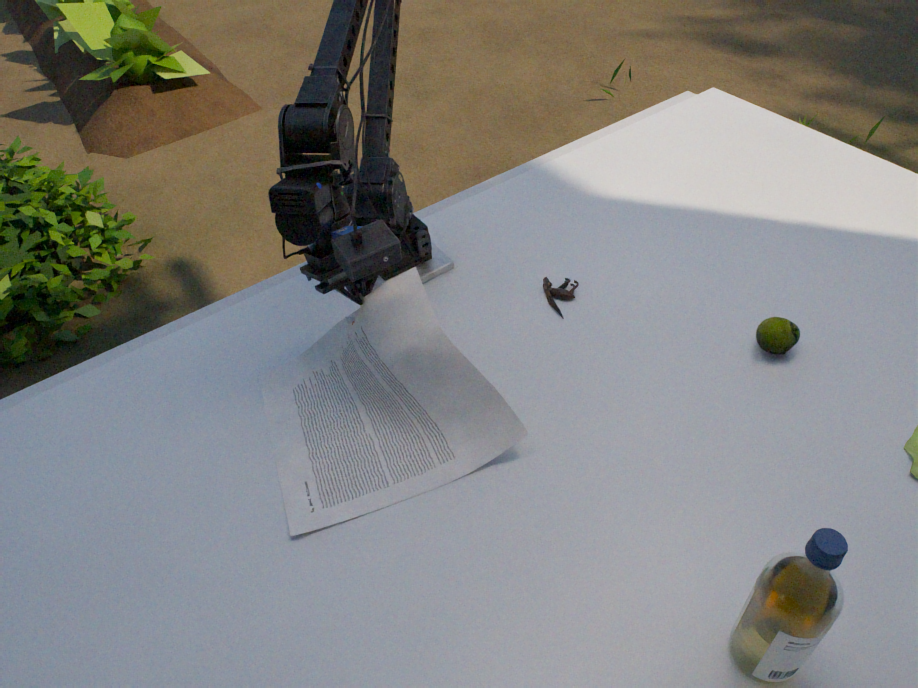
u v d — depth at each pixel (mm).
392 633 742
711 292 1081
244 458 926
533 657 712
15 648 763
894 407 897
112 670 737
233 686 716
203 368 1055
